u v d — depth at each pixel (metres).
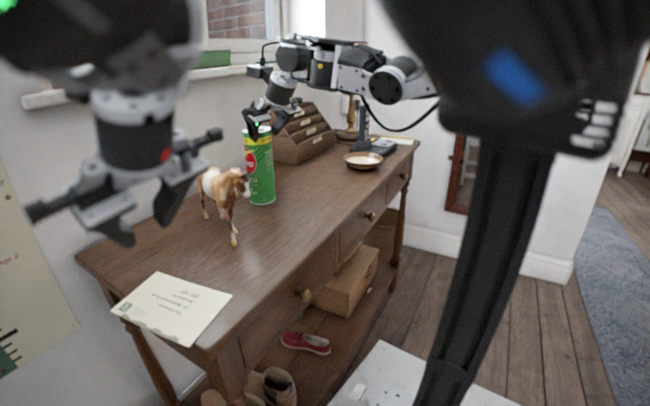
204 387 0.946
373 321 1.423
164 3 0.103
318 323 1.217
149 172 0.211
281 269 0.528
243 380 0.491
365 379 0.662
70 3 0.078
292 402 0.819
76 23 0.086
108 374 0.687
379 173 0.935
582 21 0.065
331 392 1.095
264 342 0.532
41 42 0.083
